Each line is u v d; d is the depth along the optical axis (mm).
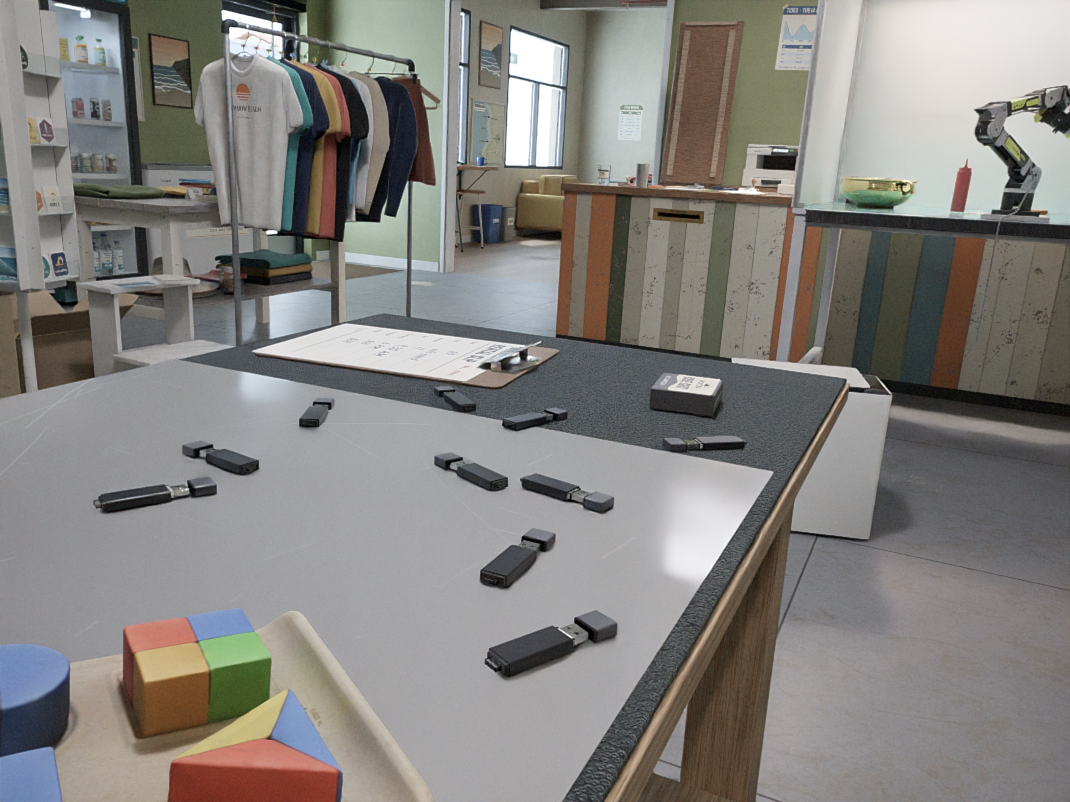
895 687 1883
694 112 6341
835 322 4481
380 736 350
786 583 2323
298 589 504
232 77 3616
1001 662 2007
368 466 705
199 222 4045
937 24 3873
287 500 629
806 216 3261
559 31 12370
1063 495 3099
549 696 417
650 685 431
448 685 421
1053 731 1770
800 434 854
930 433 3759
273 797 310
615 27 13000
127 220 4002
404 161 4299
